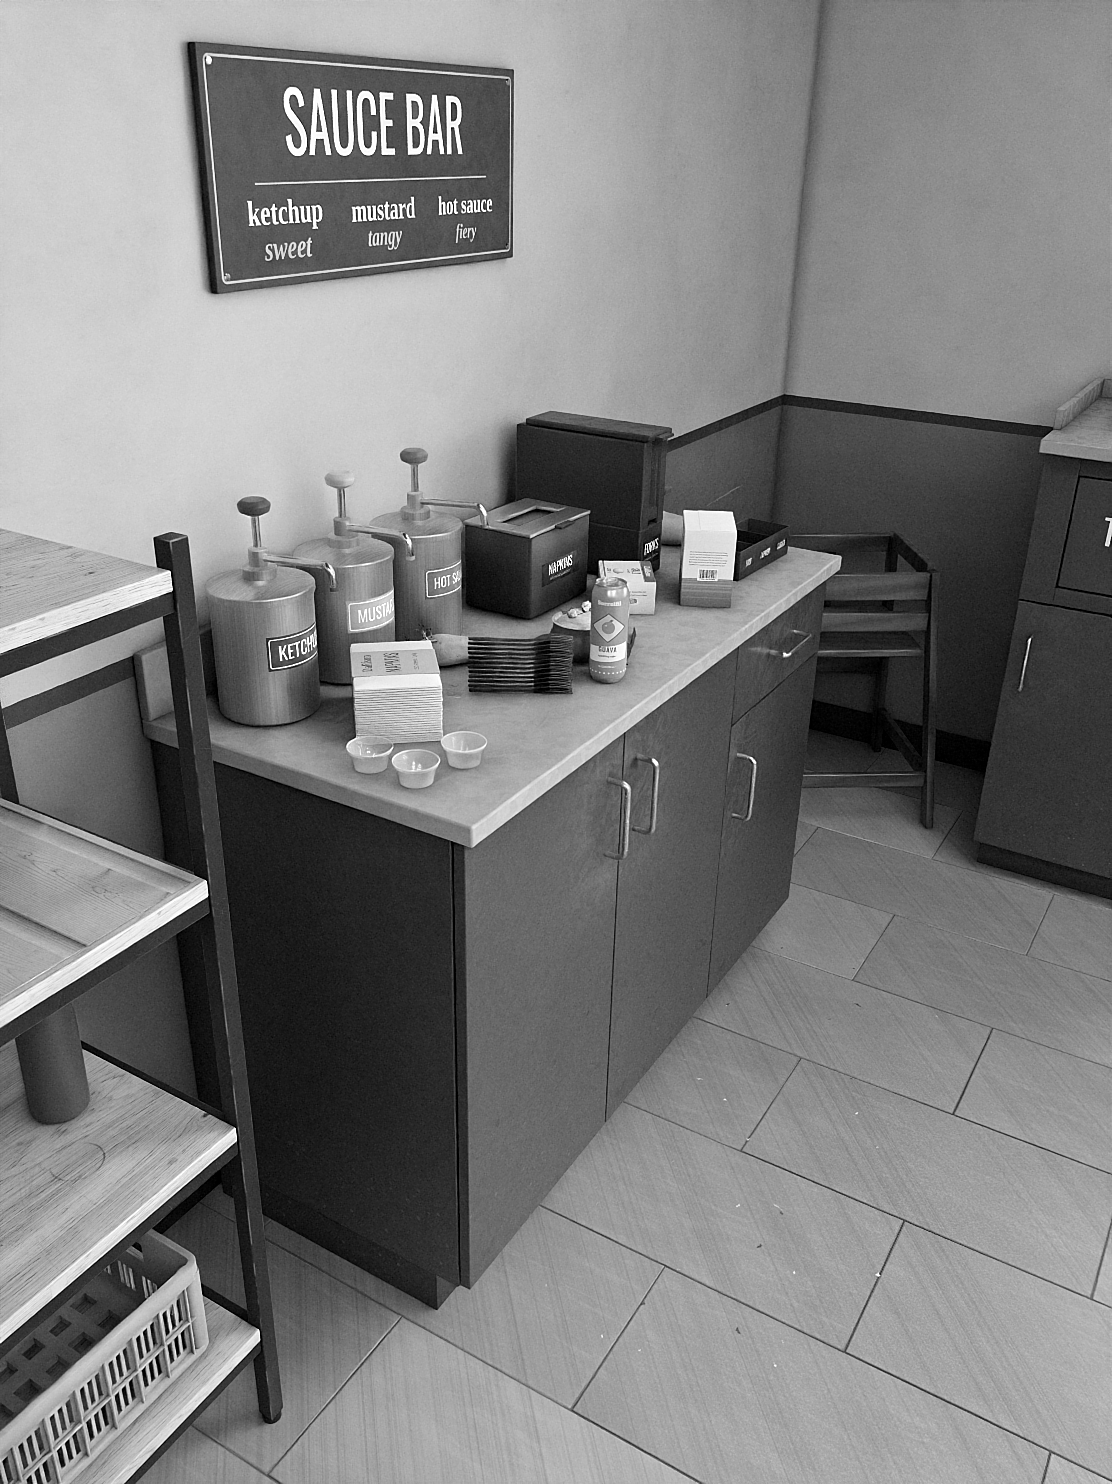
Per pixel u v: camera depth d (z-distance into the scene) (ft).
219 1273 6.727
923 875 10.494
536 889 5.824
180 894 4.531
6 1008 3.959
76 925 4.337
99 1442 5.074
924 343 11.052
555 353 8.246
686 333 9.816
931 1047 8.511
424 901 5.396
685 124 8.994
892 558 11.425
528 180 7.517
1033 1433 5.988
